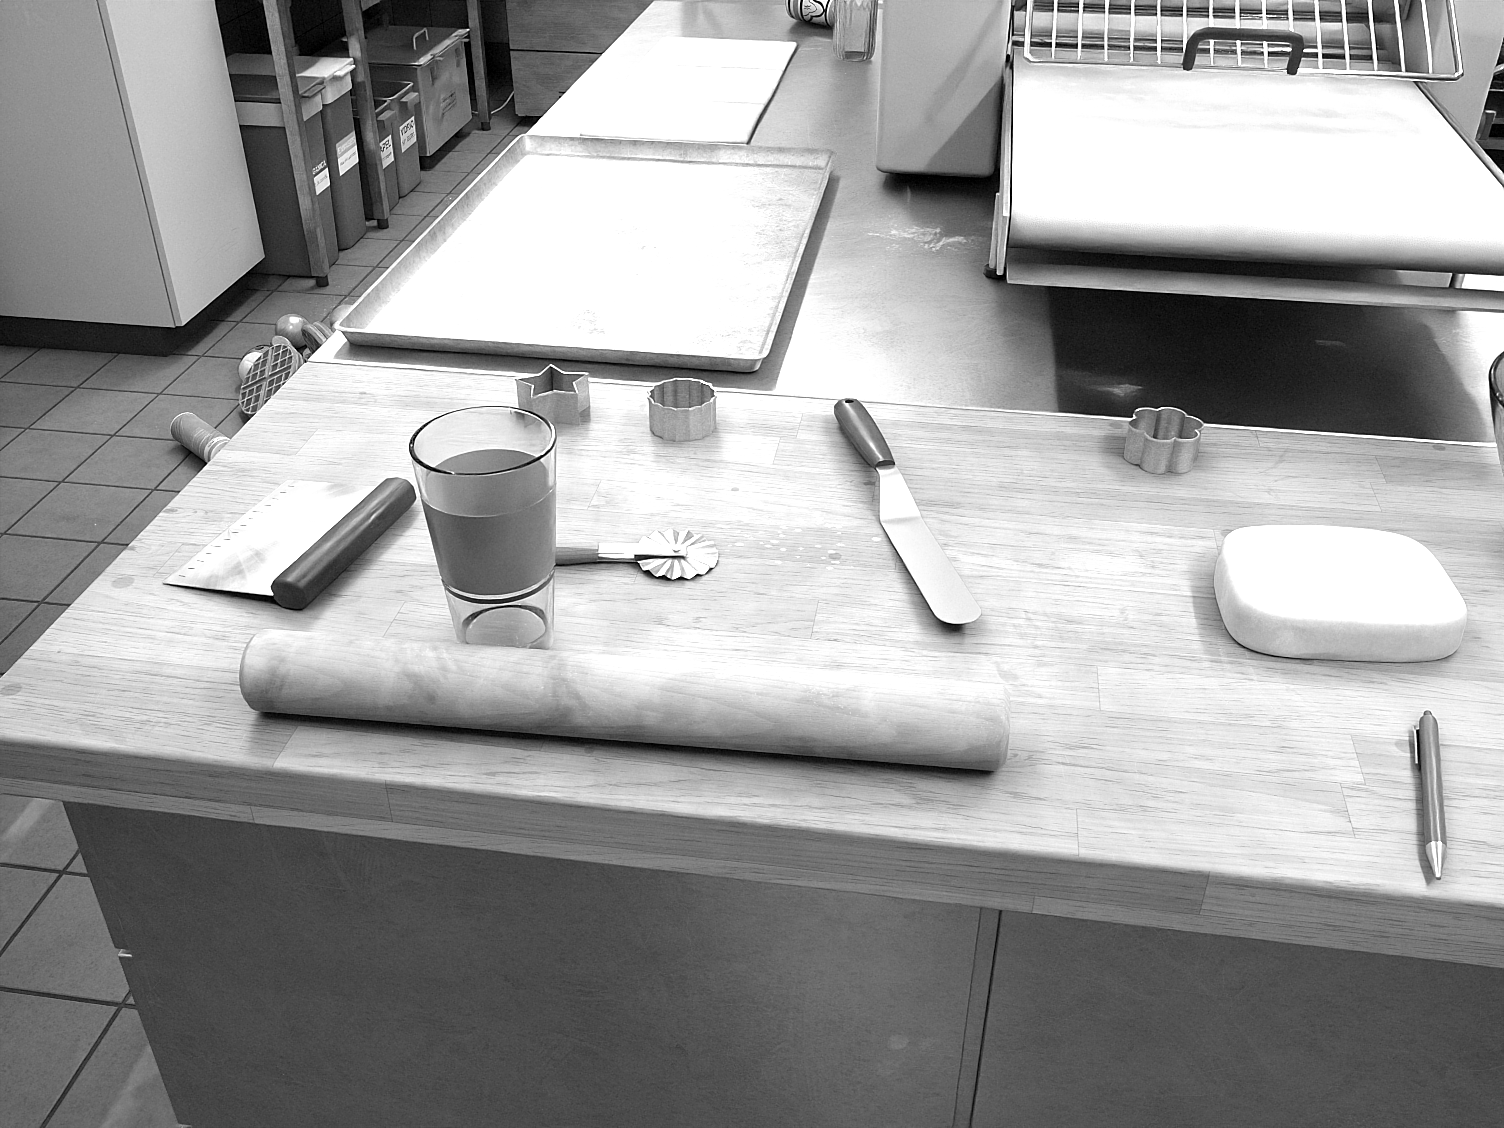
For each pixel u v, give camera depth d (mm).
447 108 4579
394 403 1208
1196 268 1464
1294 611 902
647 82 2019
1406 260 1185
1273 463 1125
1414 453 1139
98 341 3376
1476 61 1526
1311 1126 889
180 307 3298
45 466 2936
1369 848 772
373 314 1356
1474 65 1529
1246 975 826
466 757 832
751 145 1740
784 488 1091
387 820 835
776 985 894
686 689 812
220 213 3438
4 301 3351
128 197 3152
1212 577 990
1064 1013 867
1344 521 1052
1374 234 1183
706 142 1794
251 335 3475
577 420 1173
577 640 928
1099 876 772
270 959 959
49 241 3244
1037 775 820
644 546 1006
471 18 4666
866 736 802
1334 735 850
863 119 1900
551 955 912
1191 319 1357
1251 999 836
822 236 1538
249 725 856
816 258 1485
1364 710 870
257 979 973
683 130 1828
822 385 1238
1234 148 1360
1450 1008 815
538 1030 956
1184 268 1464
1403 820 790
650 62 2109
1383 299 1131
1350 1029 837
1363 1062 851
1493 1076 840
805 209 1605
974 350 1298
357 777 820
